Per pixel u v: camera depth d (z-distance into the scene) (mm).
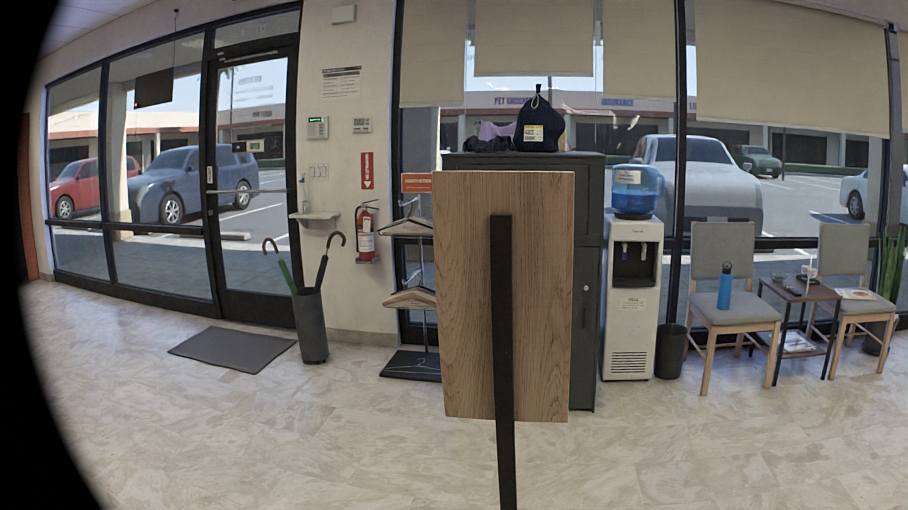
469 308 951
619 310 2634
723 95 2809
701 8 2732
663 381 2699
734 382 2620
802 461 1759
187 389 2113
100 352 2200
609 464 1917
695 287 2849
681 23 2801
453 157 2189
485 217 921
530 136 2419
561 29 2785
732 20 2735
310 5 2792
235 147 3045
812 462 1735
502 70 2833
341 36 2824
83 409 1516
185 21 2811
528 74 2806
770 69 2770
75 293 3140
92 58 2862
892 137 2845
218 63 2941
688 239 3004
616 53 2795
